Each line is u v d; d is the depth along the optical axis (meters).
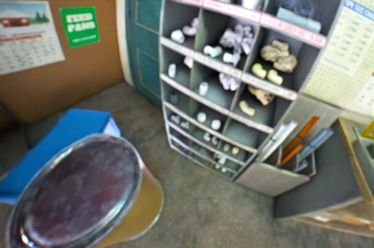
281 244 0.462
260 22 0.368
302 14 0.456
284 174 0.601
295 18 0.350
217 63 0.459
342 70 0.573
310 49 0.449
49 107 0.602
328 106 0.642
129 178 0.306
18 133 0.361
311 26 0.340
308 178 0.568
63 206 0.152
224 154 0.673
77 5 0.672
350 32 0.505
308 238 0.492
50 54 0.571
